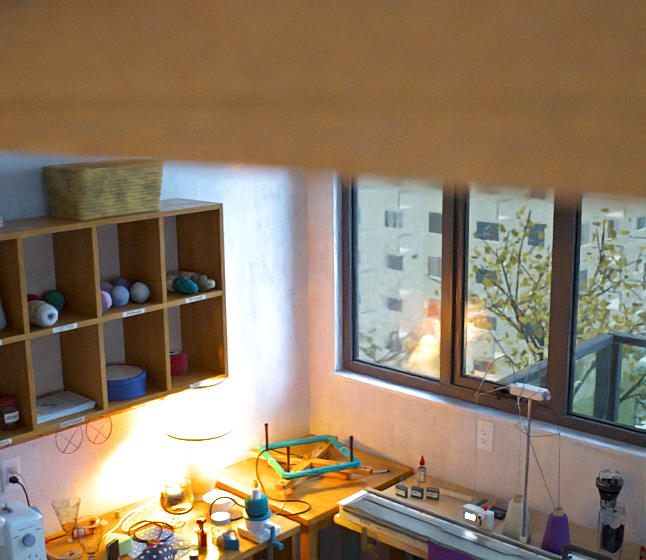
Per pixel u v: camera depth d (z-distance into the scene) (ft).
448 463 11.614
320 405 13.053
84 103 1.205
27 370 8.889
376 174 0.926
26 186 9.508
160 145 1.161
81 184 9.154
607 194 0.758
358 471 11.480
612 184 0.753
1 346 9.200
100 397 9.616
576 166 0.774
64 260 9.682
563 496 10.506
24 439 9.809
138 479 11.102
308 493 11.226
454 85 0.811
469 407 11.254
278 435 12.804
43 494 10.137
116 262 10.437
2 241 8.832
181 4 1.019
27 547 8.557
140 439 11.048
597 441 10.092
